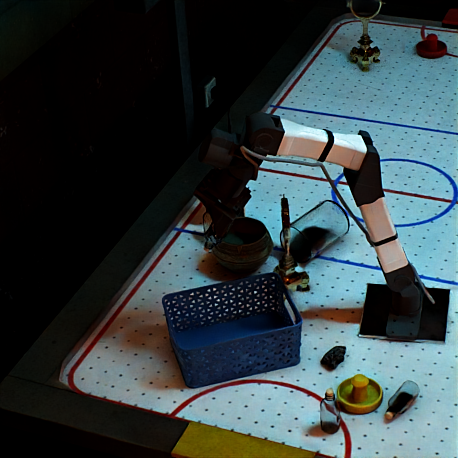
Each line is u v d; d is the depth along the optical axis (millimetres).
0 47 3194
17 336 3545
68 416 2499
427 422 2449
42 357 2660
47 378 2602
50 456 2558
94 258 3913
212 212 2523
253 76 4937
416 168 3238
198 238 3035
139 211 4163
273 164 3301
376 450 2394
